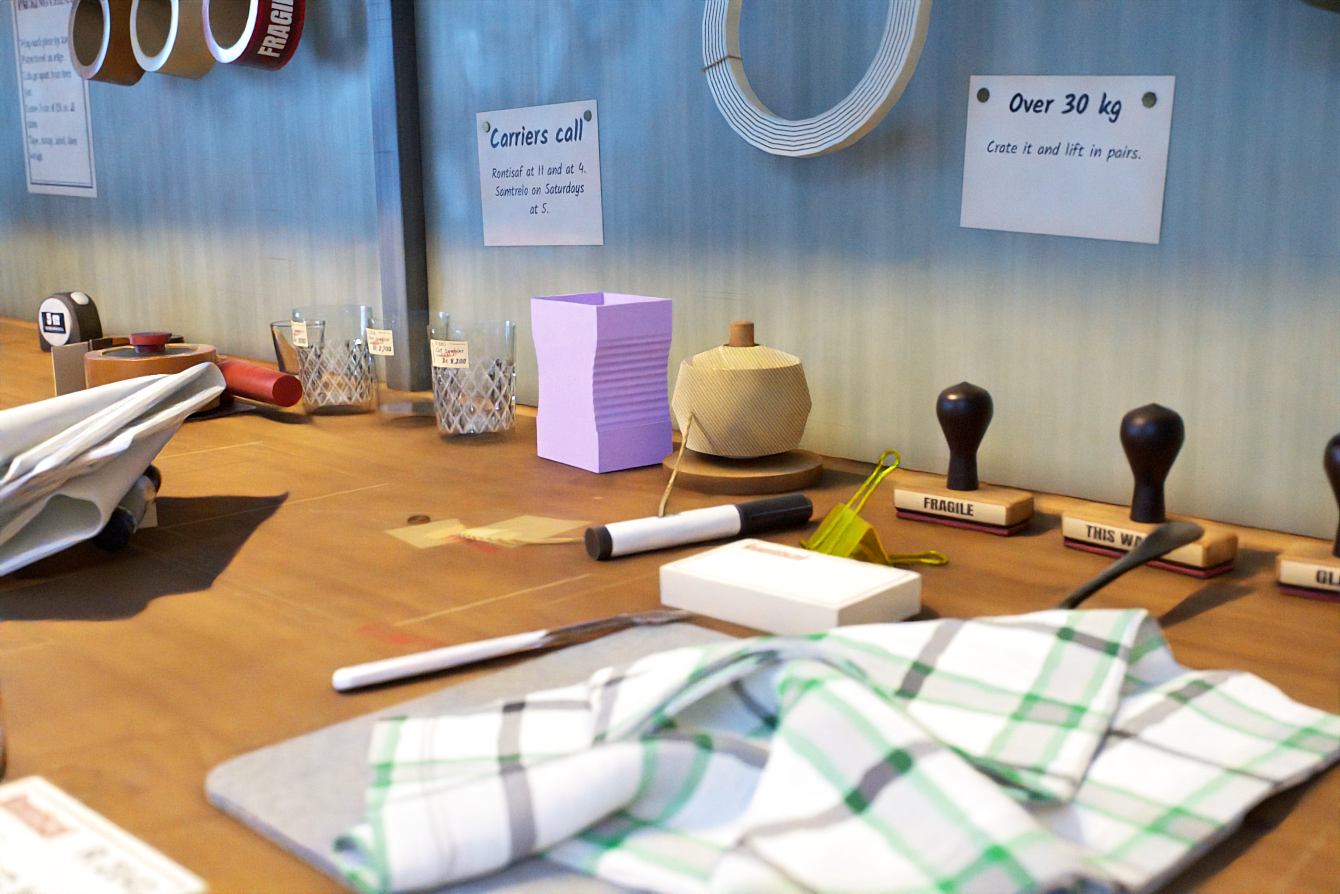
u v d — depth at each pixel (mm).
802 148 904
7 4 1849
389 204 1276
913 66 854
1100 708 503
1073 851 403
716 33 952
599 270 1128
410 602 680
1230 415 785
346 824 443
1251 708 517
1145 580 694
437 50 1231
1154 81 786
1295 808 452
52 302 1601
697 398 889
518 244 1193
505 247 1206
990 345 886
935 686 520
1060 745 472
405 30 1244
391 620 653
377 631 636
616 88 1084
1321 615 638
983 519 782
